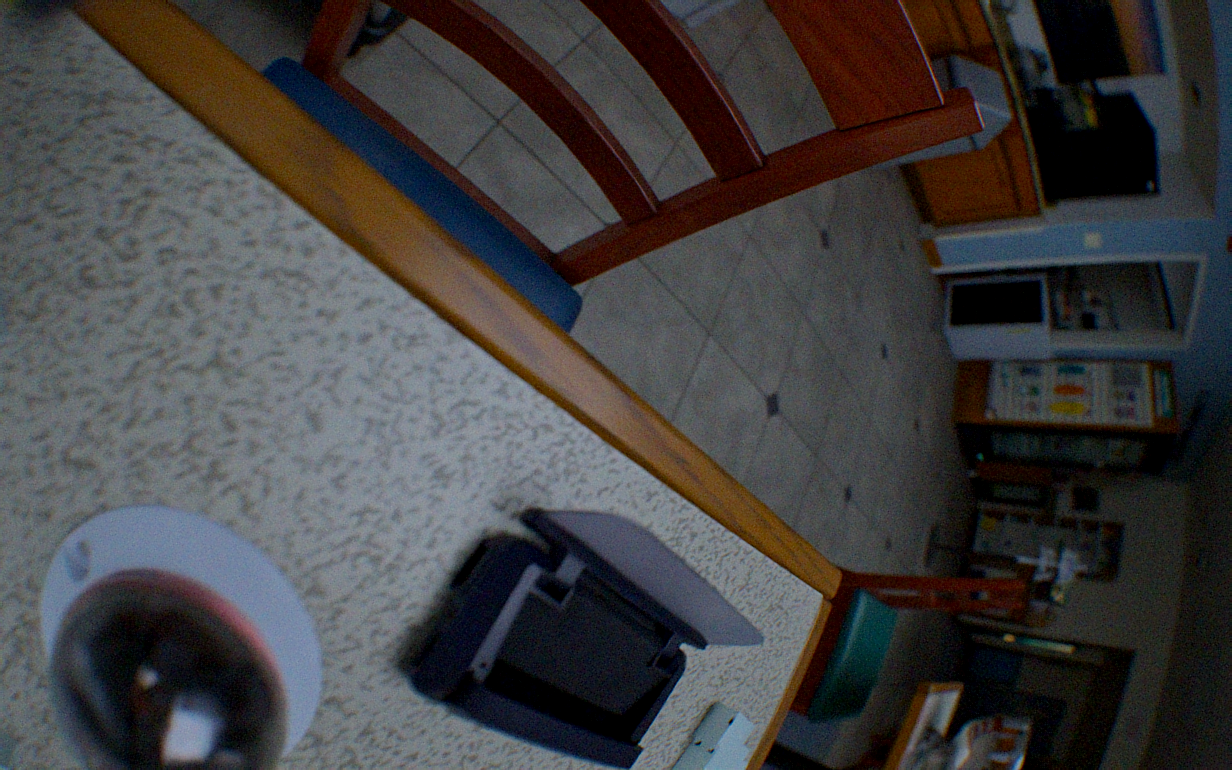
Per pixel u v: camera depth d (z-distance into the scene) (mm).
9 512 57
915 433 2741
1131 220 1719
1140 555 3084
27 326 62
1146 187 1586
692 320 1332
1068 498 4036
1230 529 1690
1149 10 971
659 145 1235
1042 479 3503
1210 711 1162
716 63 1401
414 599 147
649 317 1227
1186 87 1095
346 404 133
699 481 236
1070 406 2689
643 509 214
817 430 1826
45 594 61
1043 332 2614
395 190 140
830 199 1909
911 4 1608
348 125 338
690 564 236
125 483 86
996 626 3999
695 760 235
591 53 1071
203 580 91
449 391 155
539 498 179
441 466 154
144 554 82
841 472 1996
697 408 1355
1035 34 1653
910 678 3450
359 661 133
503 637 147
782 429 1651
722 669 260
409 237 143
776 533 286
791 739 1939
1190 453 2632
